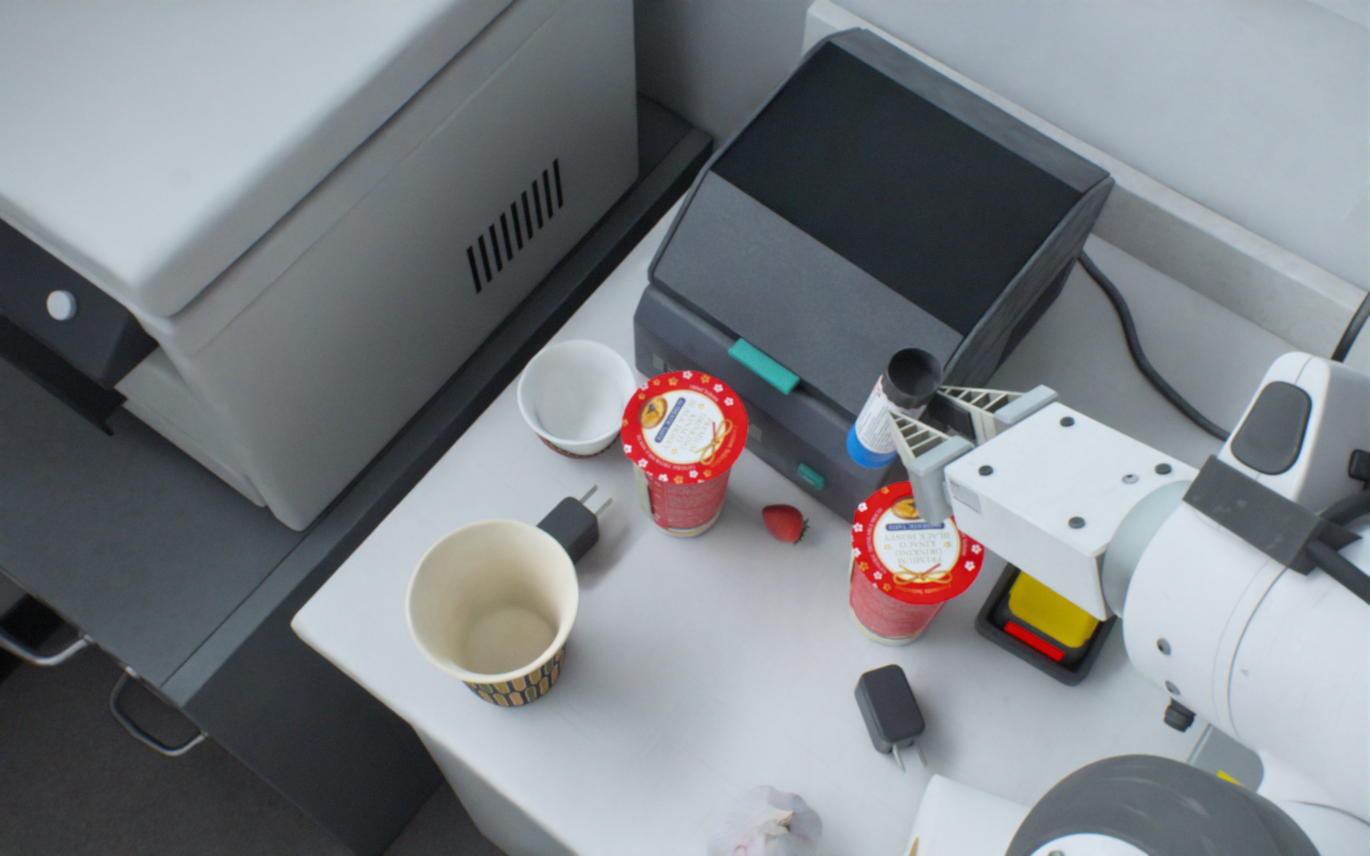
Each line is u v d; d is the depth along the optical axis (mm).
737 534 878
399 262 936
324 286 877
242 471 984
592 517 850
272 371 883
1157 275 966
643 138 1223
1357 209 856
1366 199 846
